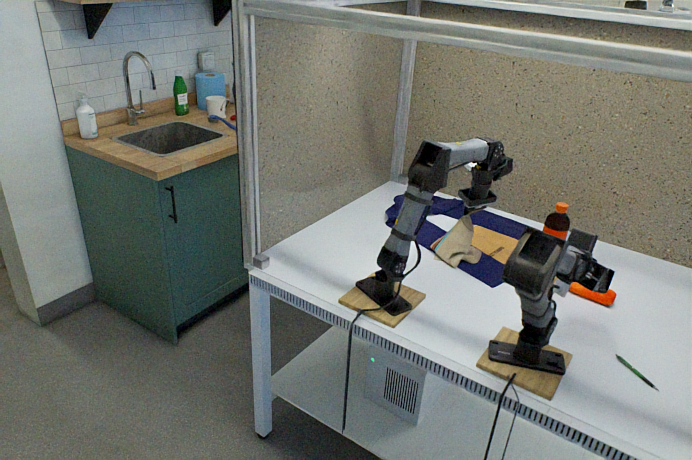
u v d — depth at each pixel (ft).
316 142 6.047
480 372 4.361
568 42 3.083
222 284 8.891
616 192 6.219
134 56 8.435
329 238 6.217
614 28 5.628
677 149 5.703
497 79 6.533
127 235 7.902
